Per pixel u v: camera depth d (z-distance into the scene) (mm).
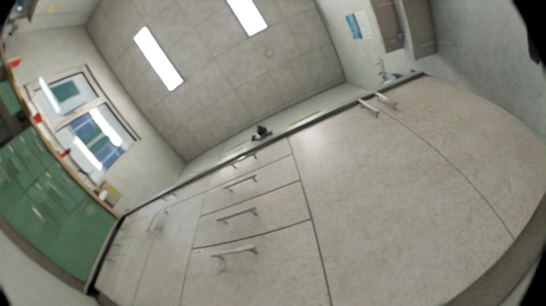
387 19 718
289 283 293
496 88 236
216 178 798
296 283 286
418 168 312
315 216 393
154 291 408
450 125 310
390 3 627
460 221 168
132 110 2283
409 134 396
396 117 476
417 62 779
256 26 1828
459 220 171
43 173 530
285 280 302
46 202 492
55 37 730
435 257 167
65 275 434
